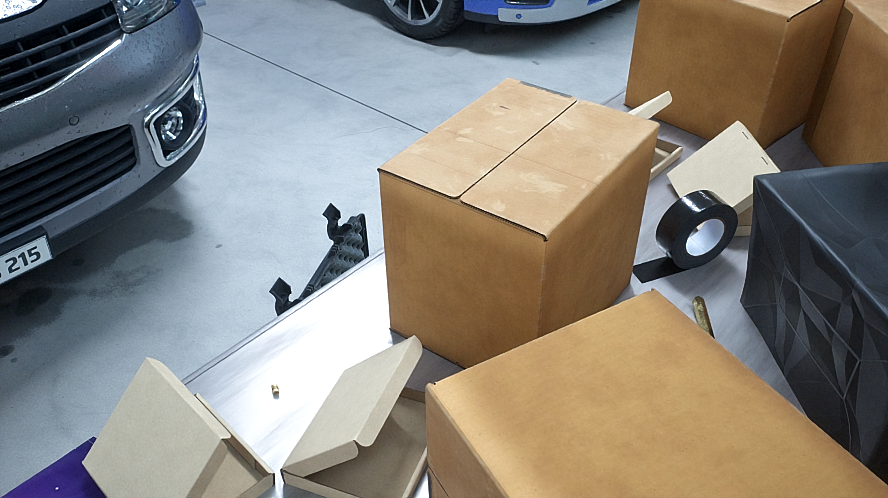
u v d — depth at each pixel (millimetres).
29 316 2280
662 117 1394
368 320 1002
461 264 835
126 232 2594
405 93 3359
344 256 1872
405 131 3105
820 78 1279
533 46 3727
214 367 941
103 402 2023
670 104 1368
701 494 554
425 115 3206
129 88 1844
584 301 909
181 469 736
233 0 4215
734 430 598
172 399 768
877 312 729
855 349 777
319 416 840
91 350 2170
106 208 1948
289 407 891
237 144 3035
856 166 892
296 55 3667
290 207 2700
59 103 1719
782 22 1157
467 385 636
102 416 1988
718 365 651
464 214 792
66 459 835
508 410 614
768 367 934
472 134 887
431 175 821
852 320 773
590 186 803
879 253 845
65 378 2090
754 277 972
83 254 2505
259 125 3150
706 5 1236
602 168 829
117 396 2039
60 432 1950
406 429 863
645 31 1343
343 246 1838
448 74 3500
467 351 911
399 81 3449
